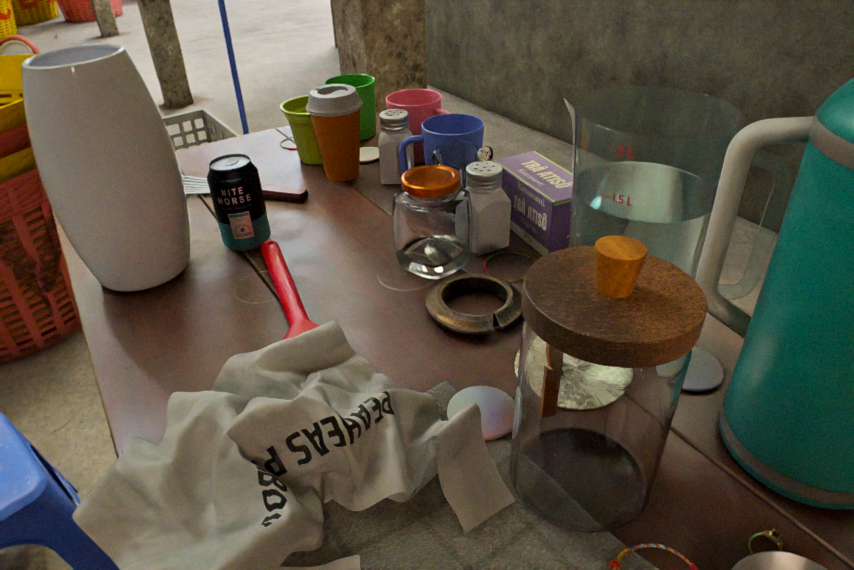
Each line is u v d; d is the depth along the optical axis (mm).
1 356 1537
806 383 364
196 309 626
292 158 949
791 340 365
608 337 310
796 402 374
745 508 409
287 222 774
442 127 831
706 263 424
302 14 5312
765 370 391
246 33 4740
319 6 5616
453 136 759
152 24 2982
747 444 421
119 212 584
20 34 5251
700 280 433
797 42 1672
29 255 1415
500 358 547
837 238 320
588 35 2304
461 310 608
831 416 362
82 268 702
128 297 649
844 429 361
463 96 3131
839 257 322
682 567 377
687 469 439
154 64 3150
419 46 1182
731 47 1842
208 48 4363
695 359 526
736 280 1716
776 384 384
